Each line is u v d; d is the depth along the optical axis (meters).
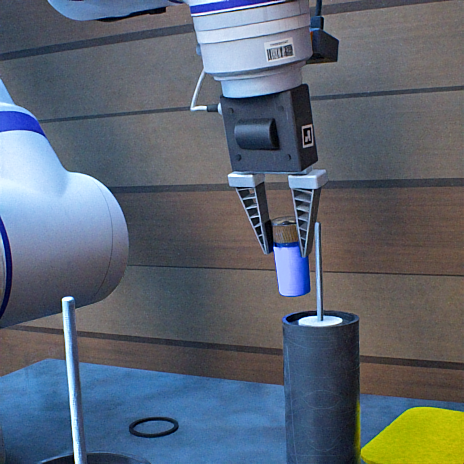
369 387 0.876
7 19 1.069
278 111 0.577
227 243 0.942
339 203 0.867
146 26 0.960
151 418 0.755
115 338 1.043
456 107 0.792
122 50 0.982
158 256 0.993
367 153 0.844
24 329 1.123
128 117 0.990
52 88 1.044
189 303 0.979
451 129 0.797
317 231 0.532
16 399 0.839
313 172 0.602
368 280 0.861
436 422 0.702
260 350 0.938
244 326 0.945
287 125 0.579
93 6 0.626
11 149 0.709
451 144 0.799
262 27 0.536
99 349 1.059
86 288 0.737
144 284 1.009
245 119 0.599
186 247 0.971
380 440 0.665
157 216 0.986
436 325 0.830
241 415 0.761
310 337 0.514
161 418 0.754
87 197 0.742
